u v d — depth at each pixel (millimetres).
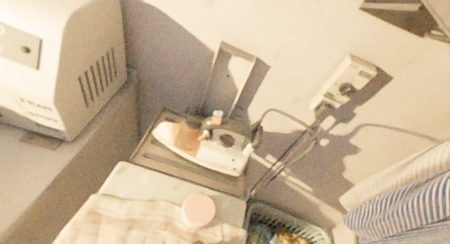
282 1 536
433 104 674
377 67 616
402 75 623
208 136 576
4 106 517
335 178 1038
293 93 722
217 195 591
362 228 590
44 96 473
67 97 511
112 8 553
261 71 681
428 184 454
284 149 945
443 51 567
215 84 742
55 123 535
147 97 854
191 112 873
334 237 1393
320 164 979
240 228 560
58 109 499
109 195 504
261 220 1521
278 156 989
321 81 673
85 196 753
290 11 548
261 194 1291
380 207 541
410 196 483
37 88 468
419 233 549
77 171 636
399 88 652
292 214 1418
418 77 621
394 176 538
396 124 748
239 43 628
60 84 477
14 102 500
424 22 523
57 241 440
